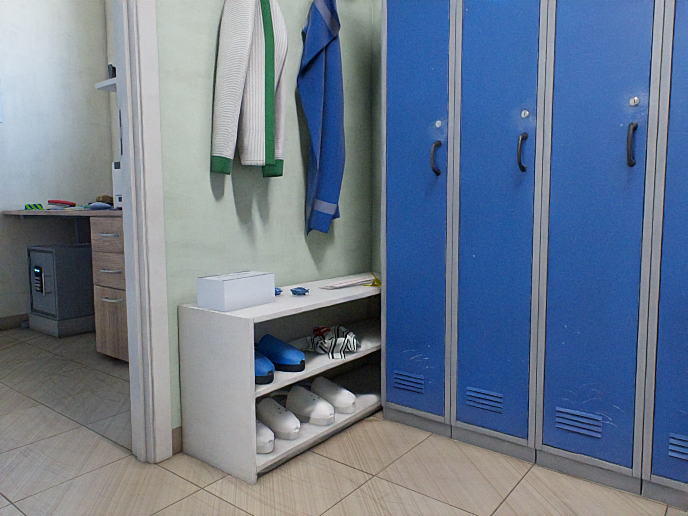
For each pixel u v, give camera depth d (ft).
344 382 6.824
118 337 8.084
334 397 5.815
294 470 4.859
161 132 4.893
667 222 4.125
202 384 4.947
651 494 4.372
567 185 4.563
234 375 4.641
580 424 4.644
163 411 5.017
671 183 4.090
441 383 5.485
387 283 5.815
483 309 5.132
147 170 4.753
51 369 7.945
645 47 4.132
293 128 6.289
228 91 5.138
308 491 4.501
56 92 11.111
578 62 4.438
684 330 4.110
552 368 4.761
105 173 12.027
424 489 4.522
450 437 5.505
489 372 5.142
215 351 4.786
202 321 4.875
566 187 4.569
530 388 4.901
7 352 8.901
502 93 4.857
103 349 8.407
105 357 8.558
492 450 5.221
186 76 5.077
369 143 7.552
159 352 4.948
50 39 10.972
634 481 4.444
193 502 4.346
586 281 4.525
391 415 5.956
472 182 5.104
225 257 5.567
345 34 6.987
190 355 5.033
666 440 4.245
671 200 4.098
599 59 4.338
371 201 7.668
